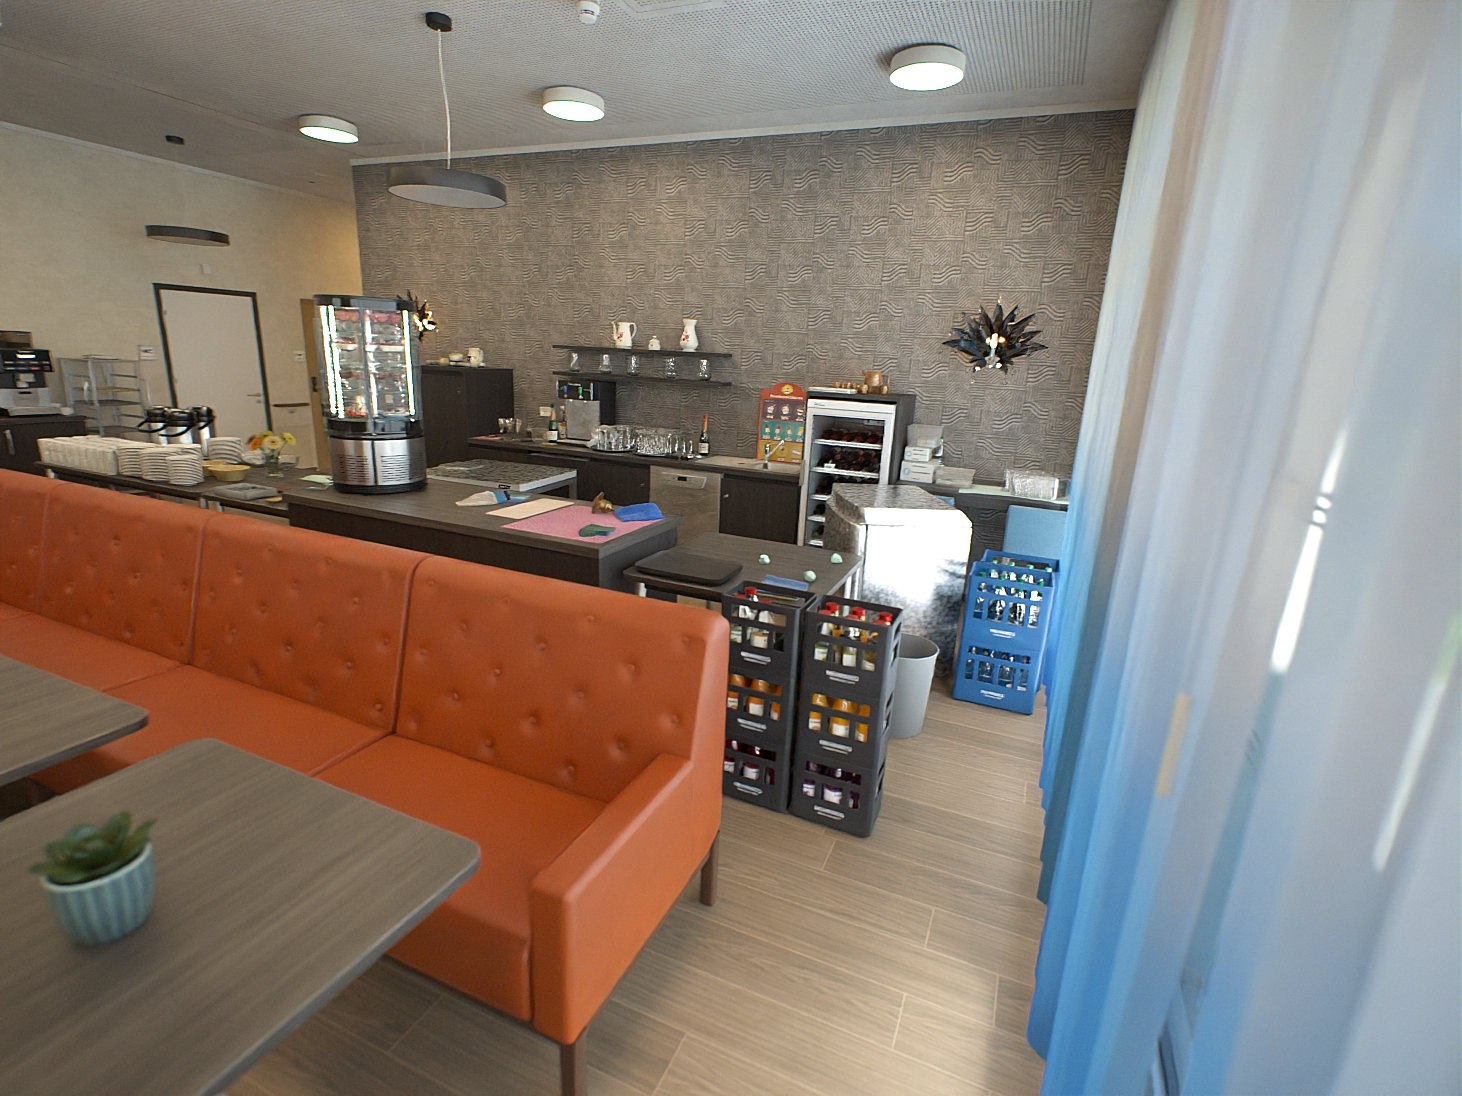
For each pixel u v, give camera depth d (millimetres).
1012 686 3701
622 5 3392
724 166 5293
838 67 3987
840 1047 1822
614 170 5647
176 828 1402
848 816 2620
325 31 3854
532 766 2137
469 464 5357
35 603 3170
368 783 2062
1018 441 4913
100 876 1132
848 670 2490
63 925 1101
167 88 4913
